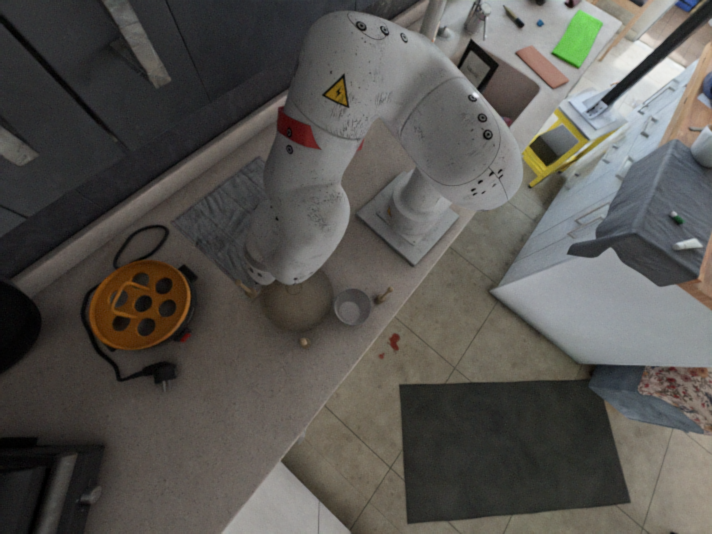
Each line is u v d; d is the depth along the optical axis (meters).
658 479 1.375
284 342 0.550
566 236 1.255
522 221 1.814
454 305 1.565
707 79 1.101
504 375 1.465
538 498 1.286
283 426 0.501
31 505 0.360
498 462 1.319
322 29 0.183
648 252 0.824
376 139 0.750
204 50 0.201
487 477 1.292
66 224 0.504
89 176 0.197
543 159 1.794
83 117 0.171
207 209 0.625
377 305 0.596
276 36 0.240
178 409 0.491
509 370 1.477
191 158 0.609
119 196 0.550
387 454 1.283
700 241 0.838
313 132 0.222
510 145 0.224
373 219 0.649
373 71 0.193
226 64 0.222
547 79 0.913
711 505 1.360
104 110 0.177
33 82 0.144
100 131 0.183
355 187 0.691
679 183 0.912
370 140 0.747
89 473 0.419
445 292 1.585
